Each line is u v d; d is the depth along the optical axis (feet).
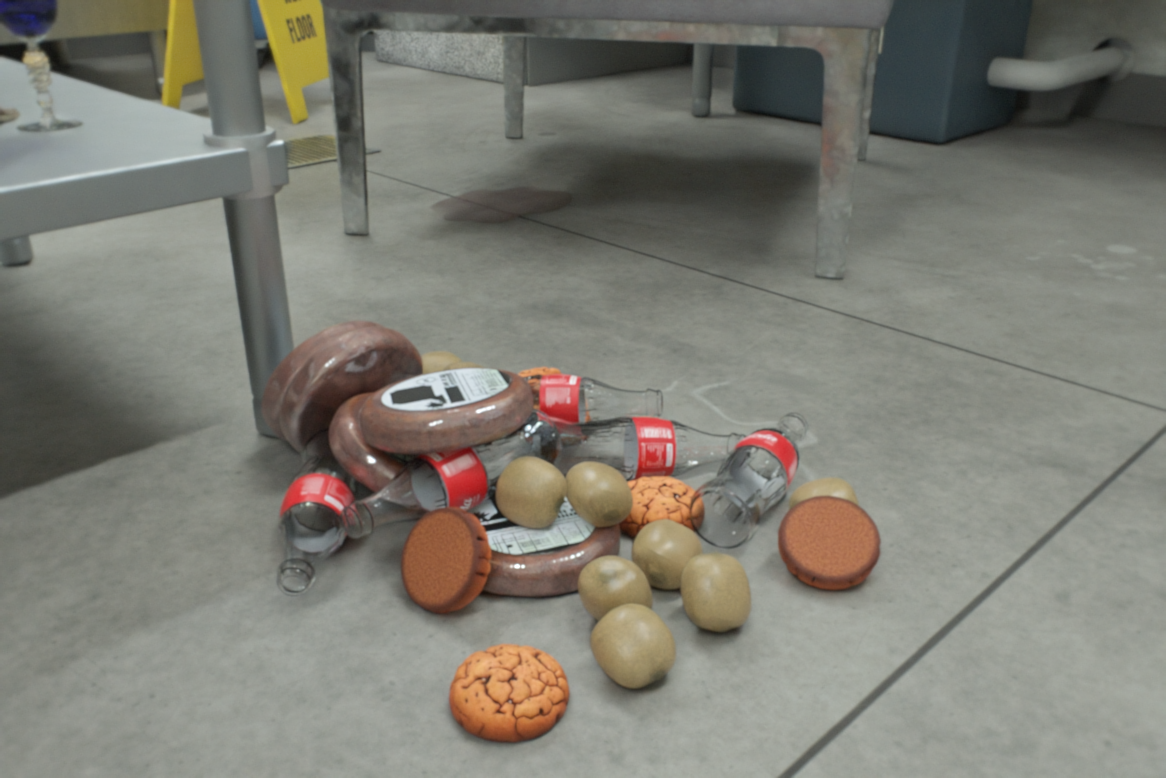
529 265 4.381
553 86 8.416
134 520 2.600
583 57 8.712
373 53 10.114
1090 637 2.198
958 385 3.322
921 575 2.397
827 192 4.088
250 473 2.811
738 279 4.228
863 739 1.932
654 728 1.957
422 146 6.425
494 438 2.362
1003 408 3.174
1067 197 5.375
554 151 6.307
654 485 2.587
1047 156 6.211
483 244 4.641
